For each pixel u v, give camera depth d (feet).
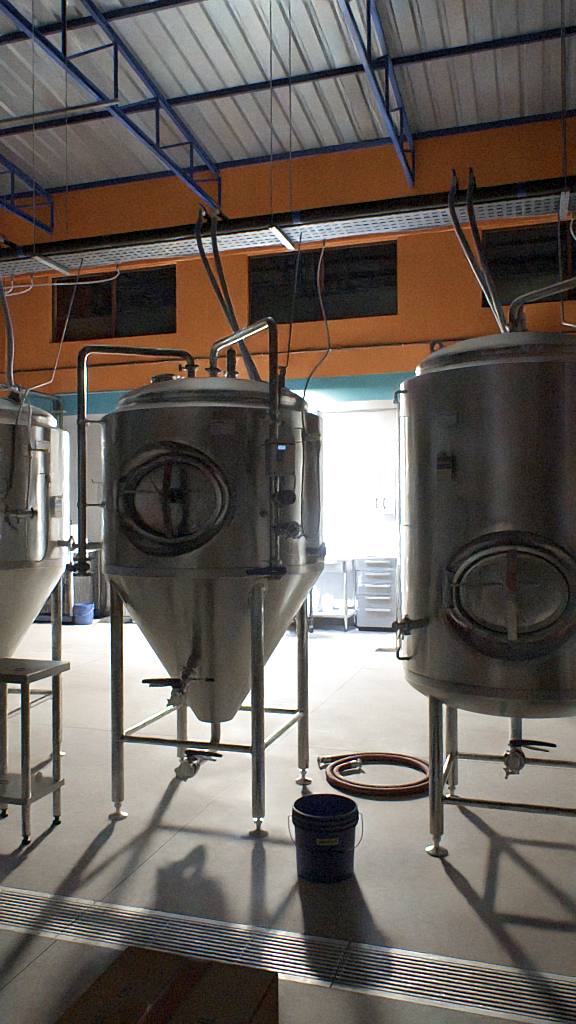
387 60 26.400
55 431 13.951
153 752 15.415
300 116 30.814
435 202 13.992
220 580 11.166
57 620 15.213
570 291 30.526
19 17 21.344
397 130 31.745
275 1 24.796
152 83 28.570
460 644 10.259
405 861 10.506
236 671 12.158
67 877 10.108
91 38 26.674
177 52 27.257
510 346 10.176
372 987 7.715
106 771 14.289
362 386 32.753
